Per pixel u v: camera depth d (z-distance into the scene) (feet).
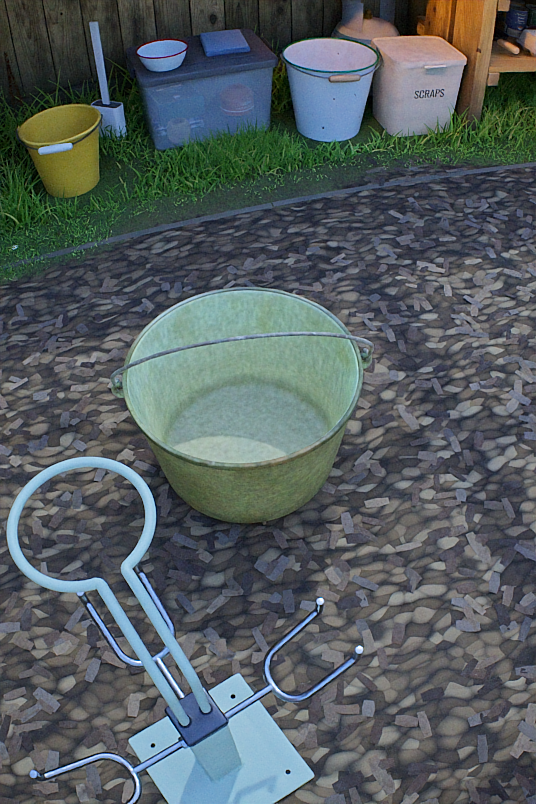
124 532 3.849
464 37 5.819
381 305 4.931
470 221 5.572
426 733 3.114
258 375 4.300
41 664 3.364
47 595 3.609
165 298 5.025
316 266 5.212
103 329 4.844
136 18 6.406
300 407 4.275
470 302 4.939
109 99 6.237
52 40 6.286
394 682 3.291
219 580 3.663
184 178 6.012
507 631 3.426
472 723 3.130
